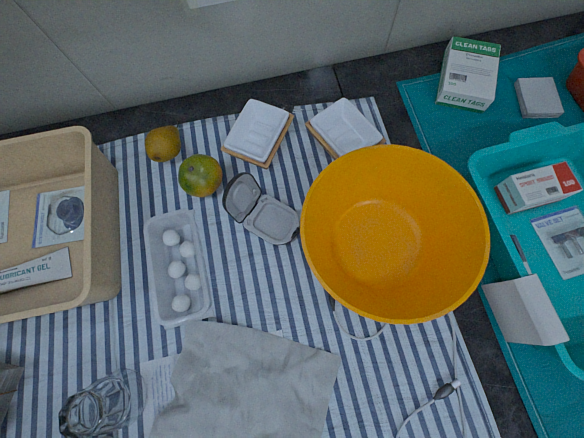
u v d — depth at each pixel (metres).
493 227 0.472
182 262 0.534
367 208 0.547
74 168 0.575
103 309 0.515
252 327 0.497
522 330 0.430
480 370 0.466
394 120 0.605
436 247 0.494
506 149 0.483
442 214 0.487
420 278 0.485
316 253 0.449
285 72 0.651
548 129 0.490
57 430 0.463
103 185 0.519
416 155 0.468
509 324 0.453
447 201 0.475
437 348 0.476
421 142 0.587
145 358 0.489
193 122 0.622
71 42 0.491
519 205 0.499
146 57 0.546
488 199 0.458
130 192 0.579
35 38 0.473
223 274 0.525
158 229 0.554
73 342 0.501
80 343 0.500
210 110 0.630
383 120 0.606
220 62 0.591
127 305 0.515
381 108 0.615
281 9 0.517
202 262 0.481
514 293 0.428
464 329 0.484
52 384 0.483
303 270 0.521
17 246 0.552
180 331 0.499
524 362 0.466
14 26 0.451
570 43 0.643
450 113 0.603
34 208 0.573
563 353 0.392
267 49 0.587
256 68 0.624
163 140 0.544
